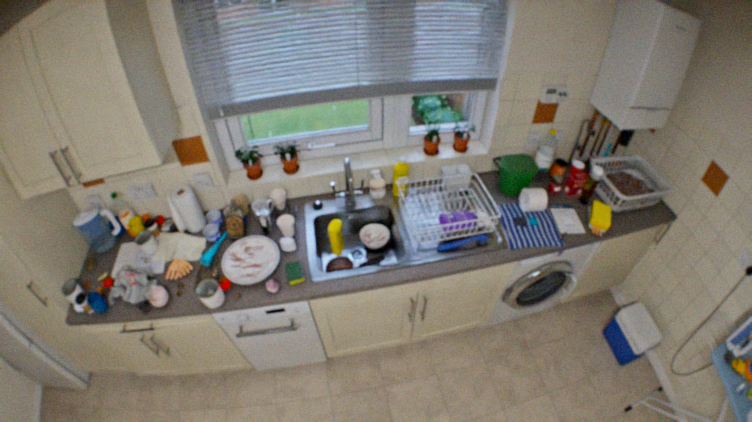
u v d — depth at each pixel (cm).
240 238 157.9
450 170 184.1
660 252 188.7
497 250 156.0
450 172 185.1
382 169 180.4
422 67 146.5
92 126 95.4
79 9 67.4
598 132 192.9
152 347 155.2
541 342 215.3
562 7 132.1
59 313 124.7
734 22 96.4
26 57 67.1
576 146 188.0
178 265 145.5
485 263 150.9
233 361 180.0
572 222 168.0
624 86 144.1
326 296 142.0
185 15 108.2
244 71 130.6
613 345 204.0
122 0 79.7
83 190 143.0
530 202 165.8
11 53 62.8
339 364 207.6
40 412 150.4
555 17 135.5
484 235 157.9
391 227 177.1
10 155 87.3
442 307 180.4
